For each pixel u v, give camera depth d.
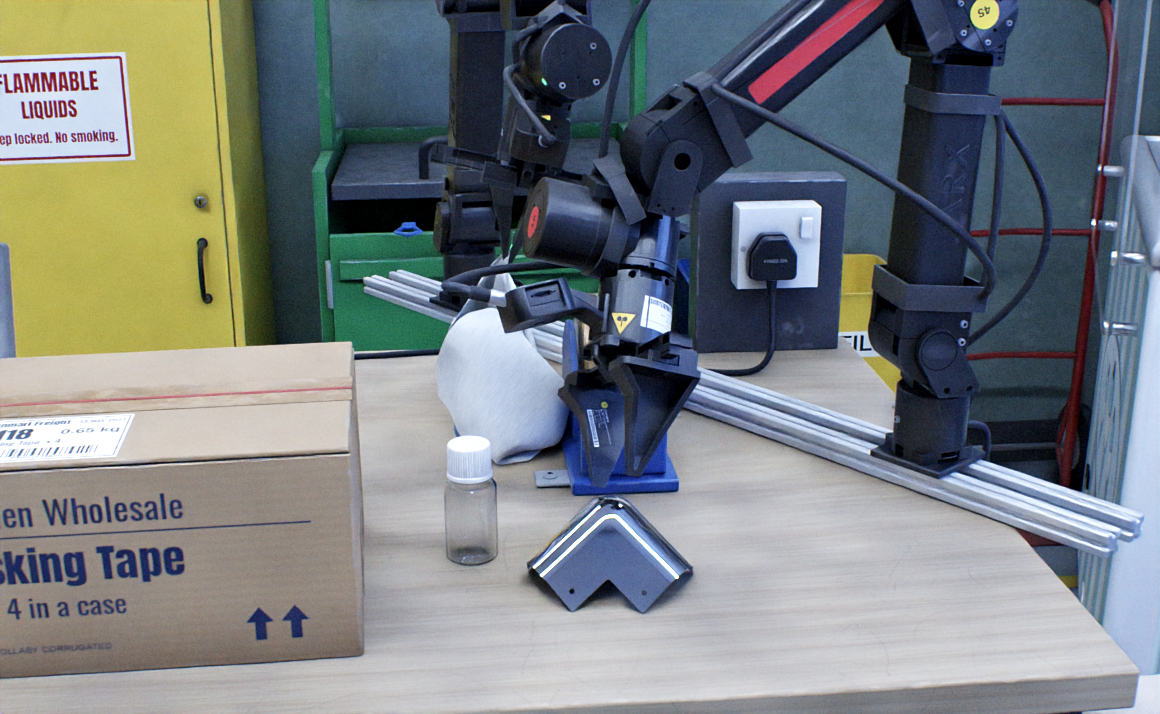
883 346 1.120
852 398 1.360
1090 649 0.901
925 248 1.072
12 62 2.477
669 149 0.992
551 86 1.127
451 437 1.273
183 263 2.623
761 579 1.003
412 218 3.050
